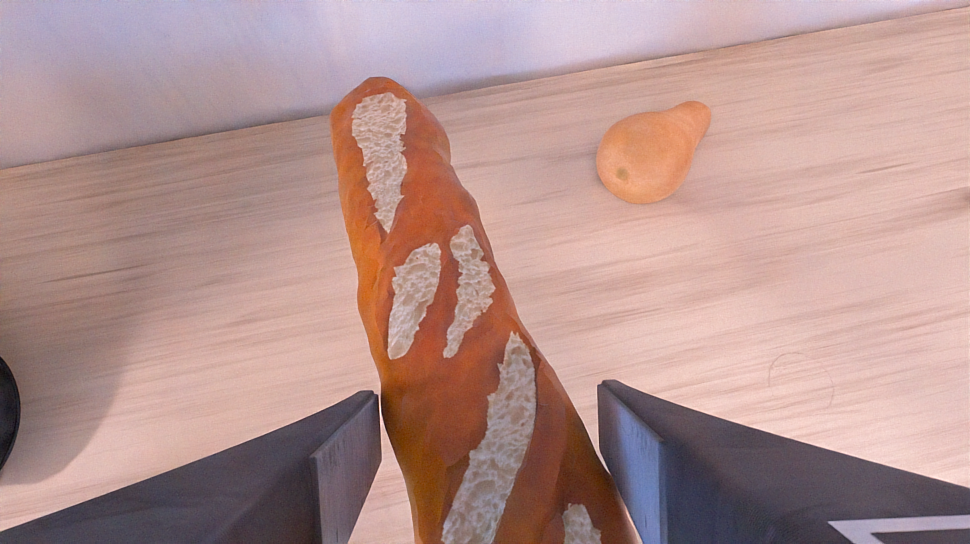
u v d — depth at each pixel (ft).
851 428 1.173
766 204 1.395
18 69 1.224
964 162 1.448
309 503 0.255
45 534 0.175
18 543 0.170
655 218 1.378
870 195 1.407
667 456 0.258
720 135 1.482
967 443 1.161
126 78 1.306
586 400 1.195
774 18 1.598
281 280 1.307
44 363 1.225
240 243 1.347
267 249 1.340
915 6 1.685
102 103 1.358
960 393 1.204
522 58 1.526
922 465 1.143
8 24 1.126
